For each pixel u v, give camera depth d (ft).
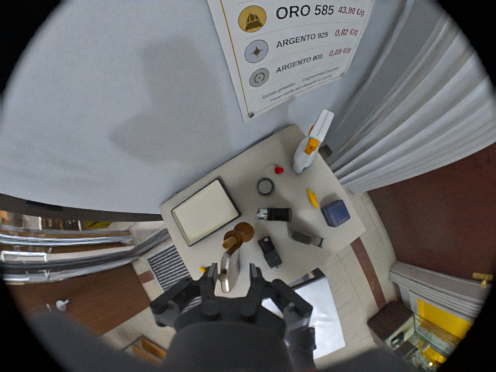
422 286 1.637
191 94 0.714
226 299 0.366
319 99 1.460
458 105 0.228
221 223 1.435
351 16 0.445
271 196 1.445
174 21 0.321
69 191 0.599
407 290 2.313
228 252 1.067
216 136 1.197
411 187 2.049
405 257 2.718
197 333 0.171
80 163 0.551
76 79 0.245
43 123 0.219
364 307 3.029
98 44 0.210
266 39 0.541
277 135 1.550
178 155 1.130
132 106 0.554
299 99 1.292
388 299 2.902
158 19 0.279
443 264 1.265
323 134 0.738
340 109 2.041
